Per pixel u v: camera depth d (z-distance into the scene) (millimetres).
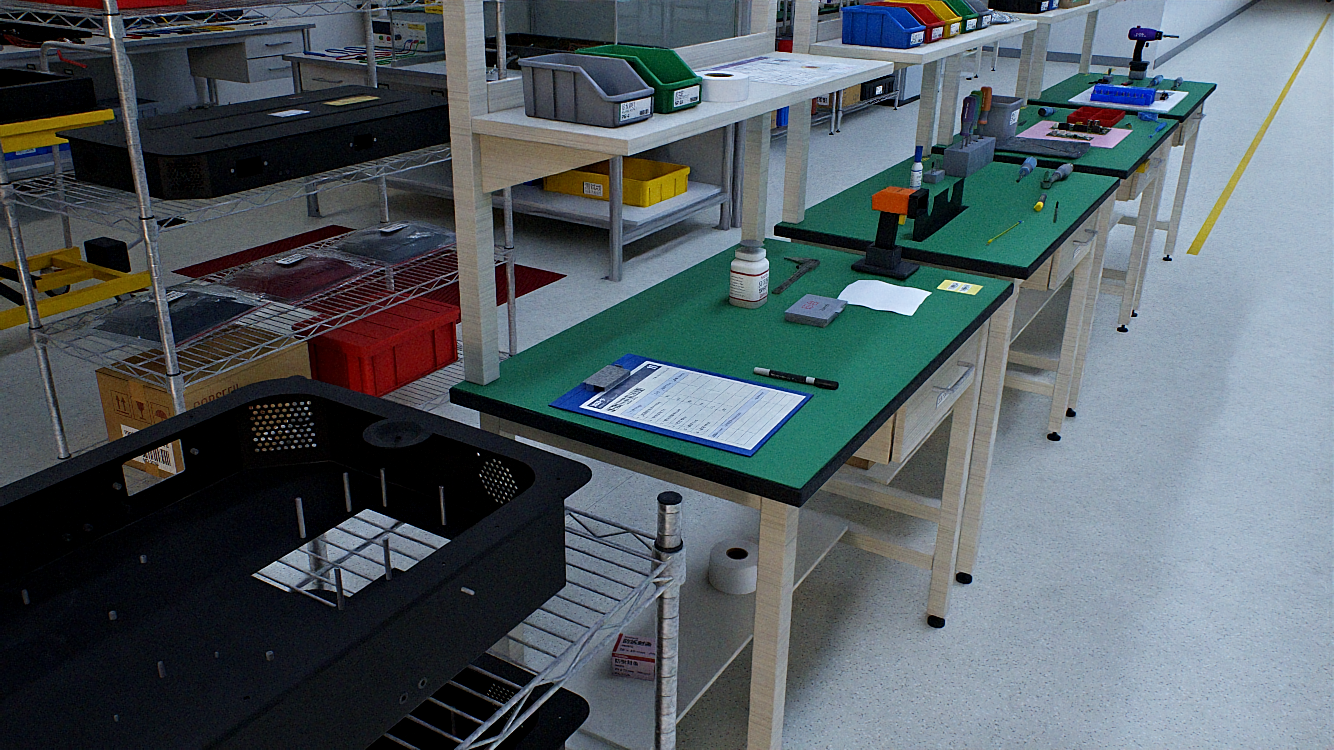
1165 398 3636
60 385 3547
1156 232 5537
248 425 1245
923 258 2361
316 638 822
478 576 932
